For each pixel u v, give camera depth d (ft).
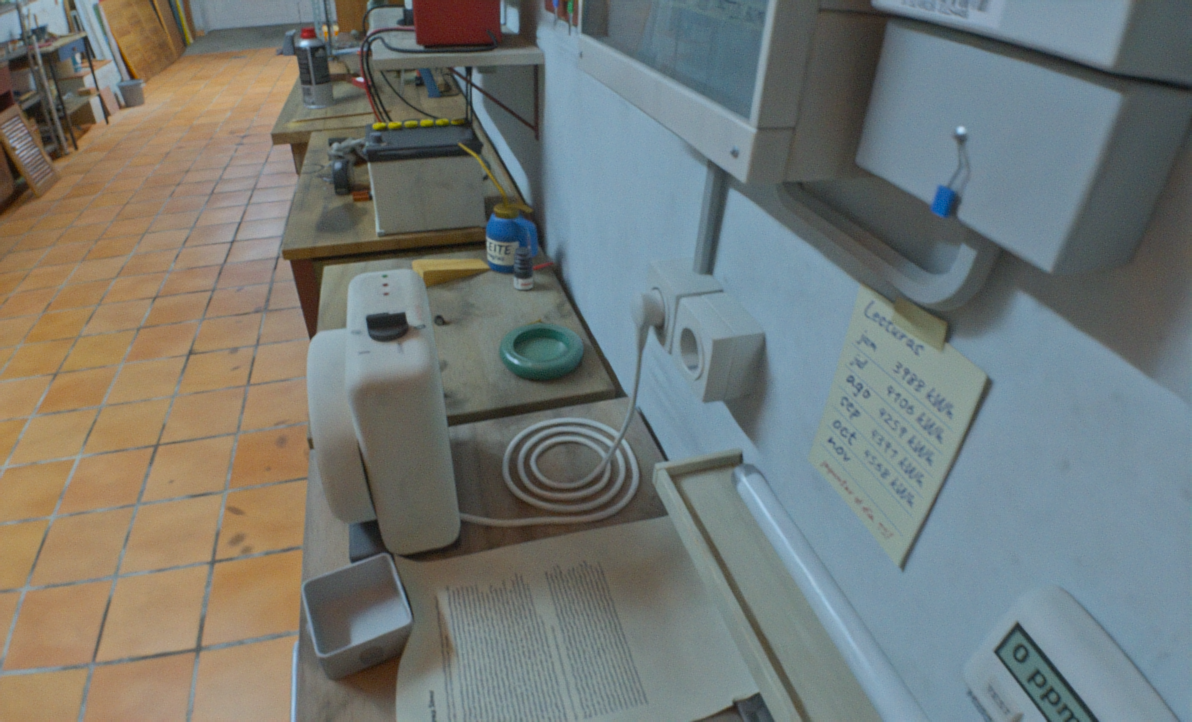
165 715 4.014
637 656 1.756
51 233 10.447
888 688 1.238
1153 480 0.738
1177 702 0.692
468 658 1.725
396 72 7.658
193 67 23.189
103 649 4.359
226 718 4.054
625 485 2.301
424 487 1.789
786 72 0.952
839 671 1.350
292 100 6.685
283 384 7.151
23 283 8.933
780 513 1.626
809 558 1.510
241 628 4.640
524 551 2.041
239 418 6.644
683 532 1.670
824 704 1.287
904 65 0.864
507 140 4.995
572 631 1.807
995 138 0.741
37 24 14.225
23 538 5.112
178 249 9.946
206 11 27.883
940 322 1.066
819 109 1.006
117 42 19.632
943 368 1.078
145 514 5.480
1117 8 0.526
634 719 1.601
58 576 4.839
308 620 1.659
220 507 5.620
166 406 6.739
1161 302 0.705
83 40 15.052
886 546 1.282
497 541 2.075
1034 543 0.937
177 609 4.720
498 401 2.723
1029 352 0.913
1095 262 0.706
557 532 2.115
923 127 0.852
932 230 1.069
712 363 1.660
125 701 4.054
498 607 1.870
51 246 10.017
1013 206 0.733
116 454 6.080
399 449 1.683
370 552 1.943
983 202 0.776
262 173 12.961
